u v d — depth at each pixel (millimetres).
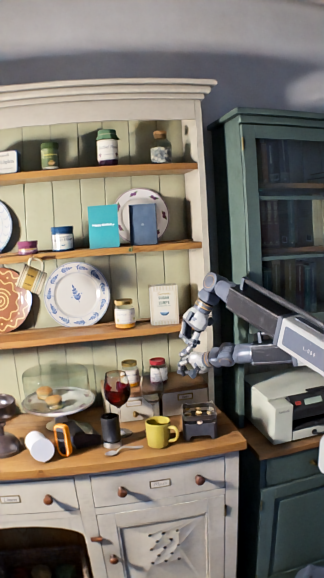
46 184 1678
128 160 1734
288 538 1674
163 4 1702
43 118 1458
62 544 1911
